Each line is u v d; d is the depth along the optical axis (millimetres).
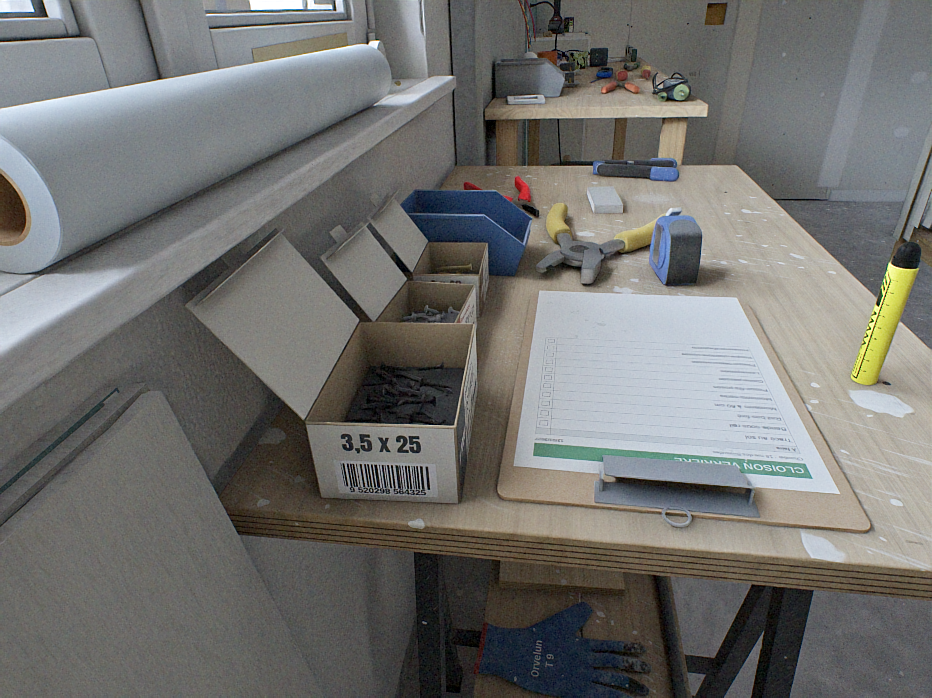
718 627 1125
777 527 359
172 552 300
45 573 234
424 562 606
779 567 345
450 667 975
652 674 827
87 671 247
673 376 502
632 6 3105
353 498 392
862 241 2857
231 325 351
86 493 255
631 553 357
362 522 379
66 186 255
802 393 479
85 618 249
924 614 1133
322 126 546
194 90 362
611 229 846
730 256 741
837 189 3395
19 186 248
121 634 265
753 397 471
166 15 448
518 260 698
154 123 315
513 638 873
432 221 694
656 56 3202
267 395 495
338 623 692
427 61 1011
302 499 394
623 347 547
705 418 450
